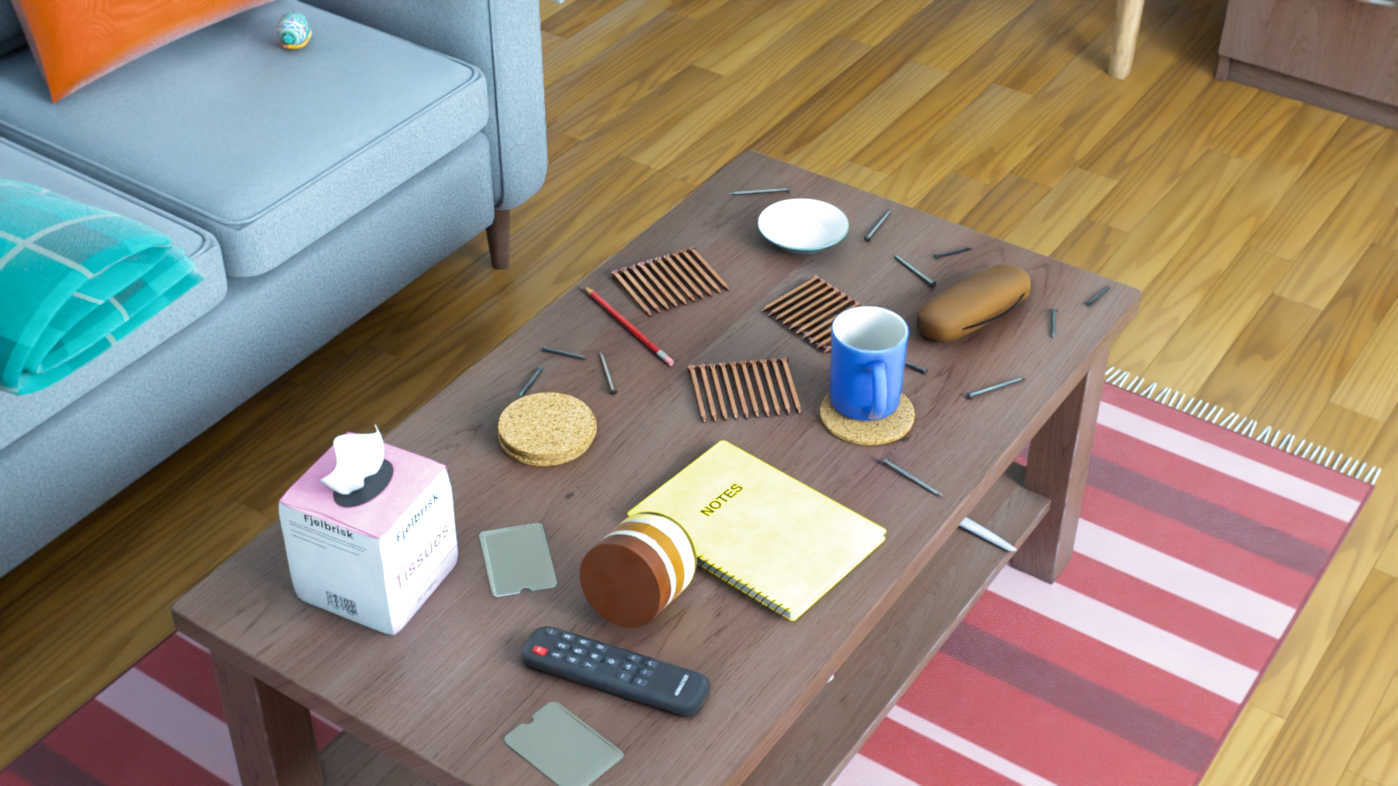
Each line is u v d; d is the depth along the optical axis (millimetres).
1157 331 2787
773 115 3282
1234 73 3372
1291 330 2790
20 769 2116
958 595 2144
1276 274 2905
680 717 1621
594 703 1633
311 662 1670
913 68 3417
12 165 2338
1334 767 2133
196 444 2574
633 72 3401
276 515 2461
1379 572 2384
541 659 1652
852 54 3458
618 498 1844
